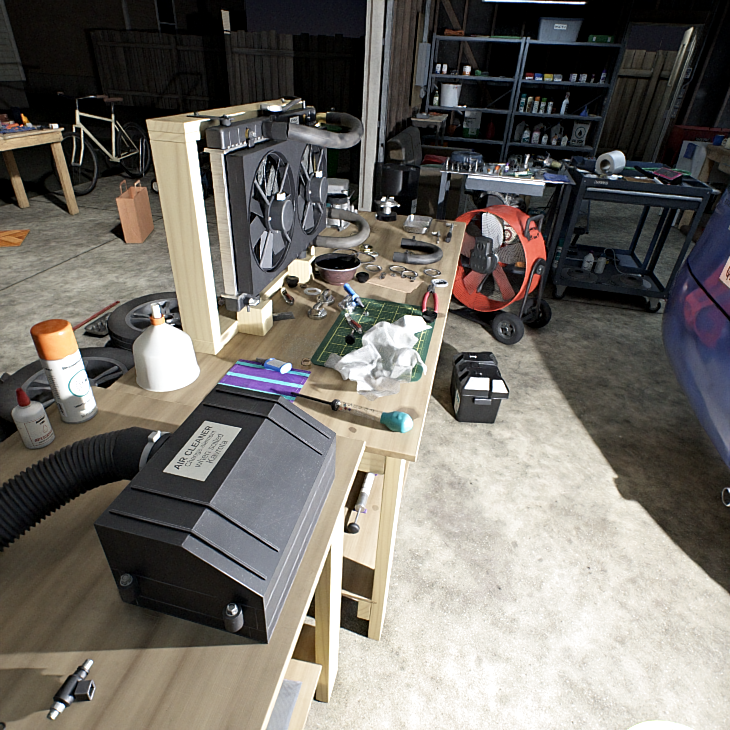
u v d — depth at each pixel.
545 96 7.069
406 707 1.311
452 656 1.429
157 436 0.684
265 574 0.573
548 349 3.018
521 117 7.277
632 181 3.113
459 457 2.153
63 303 3.236
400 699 1.327
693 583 1.673
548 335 3.176
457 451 2.185
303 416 0.784
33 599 0.643
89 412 0.951
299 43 8.461
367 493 1.645
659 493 2.025
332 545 0.949
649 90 7.518
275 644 0.609
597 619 1.547
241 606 0.576
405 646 1.447
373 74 4.305
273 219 1.237
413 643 1.456
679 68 6.585
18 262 3.793
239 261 1.191
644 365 2.908
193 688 0.563
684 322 1.851
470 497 1.957
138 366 1.126
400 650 1.437
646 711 1.330
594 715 1.316
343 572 1.425
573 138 6.912
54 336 0.845
